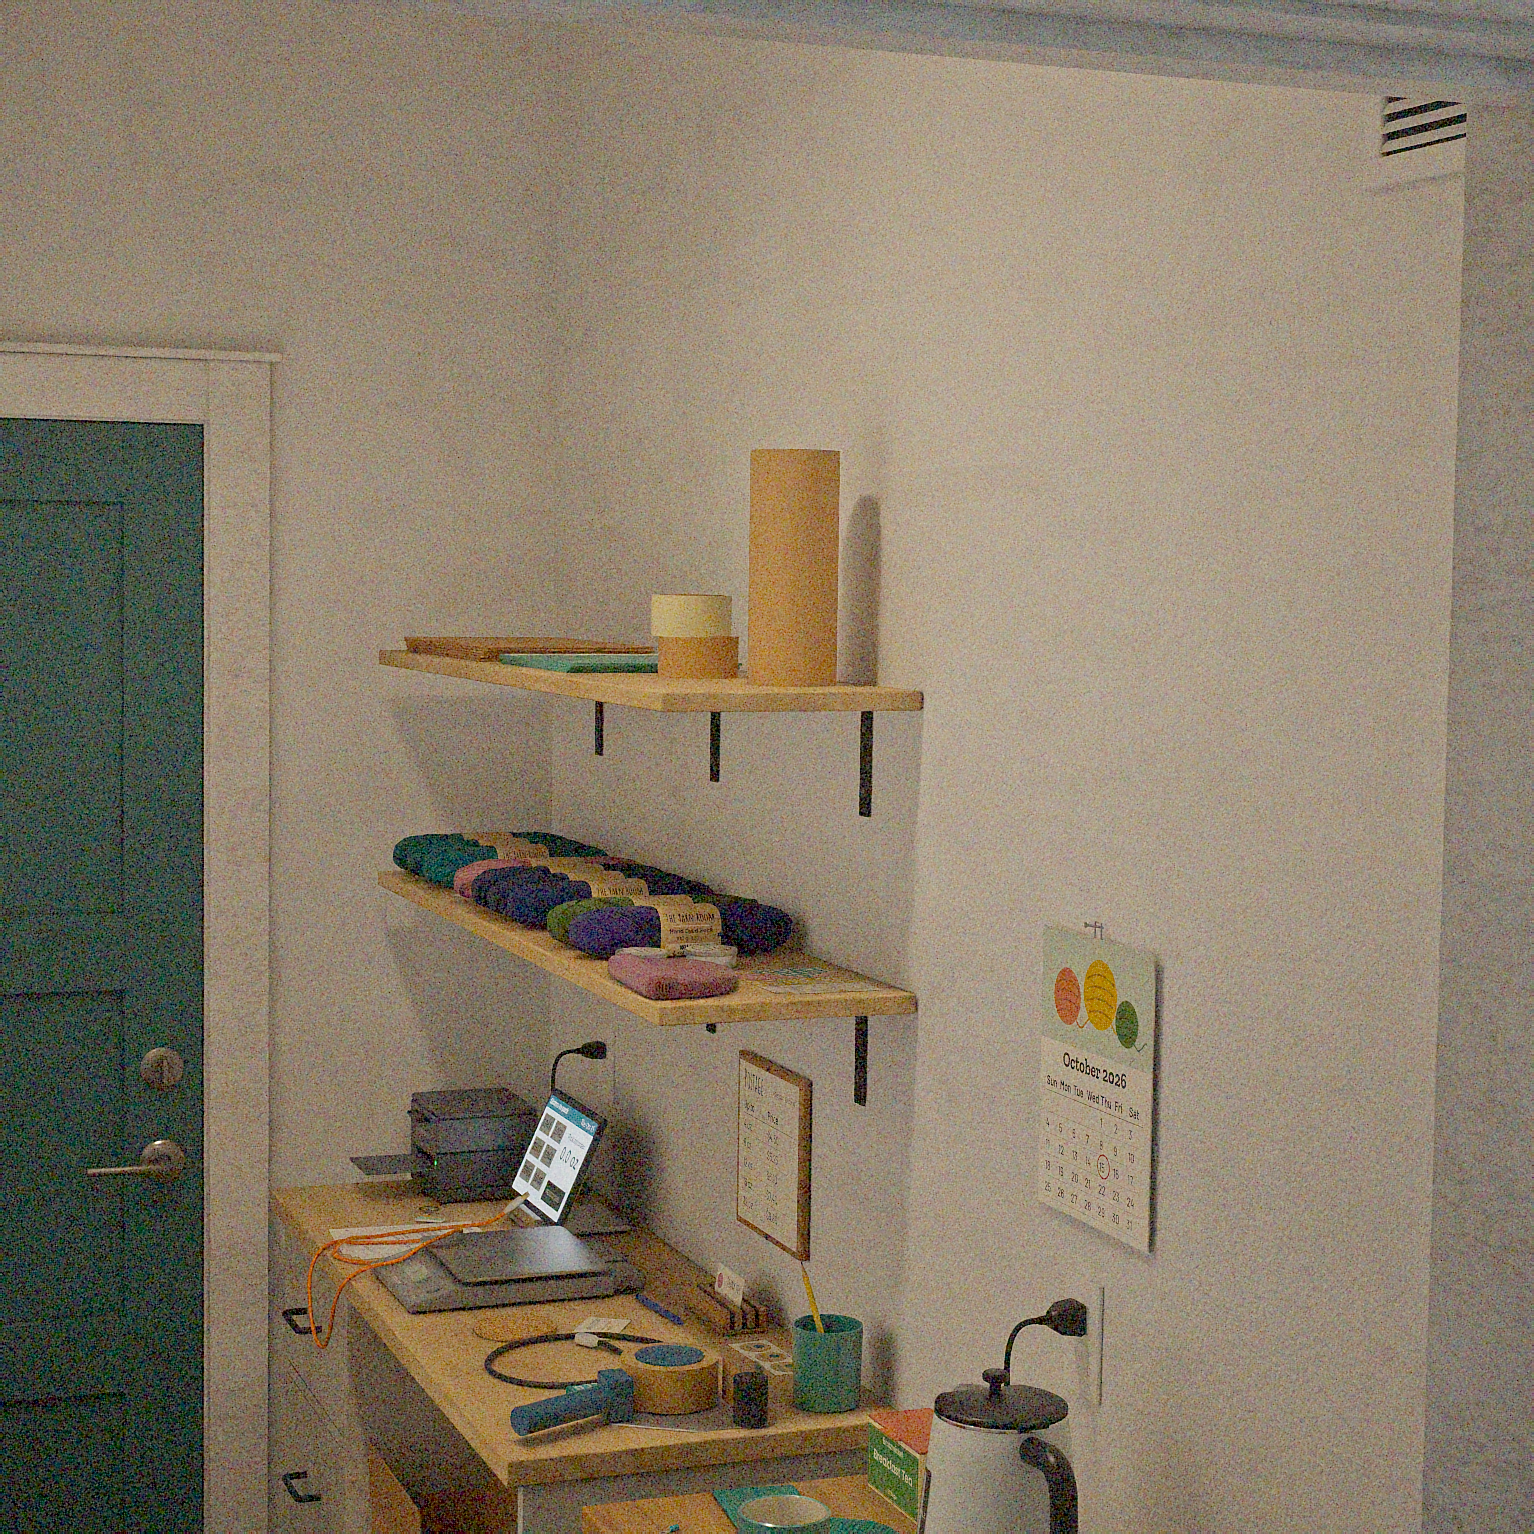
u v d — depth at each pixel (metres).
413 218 4.113
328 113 4.056
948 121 2.863
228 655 4.041
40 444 3.943
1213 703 2.369
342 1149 4.176
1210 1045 2.381
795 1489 2.800
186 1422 4.120
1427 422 2.068
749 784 3.439
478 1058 4.243
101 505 3.995
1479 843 1.152
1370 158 2.123
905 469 2.977
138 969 4.046
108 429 3.975
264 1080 4.106
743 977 3.051
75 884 4.020
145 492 4.000
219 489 4.019
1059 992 2.630
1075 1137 2.603
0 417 3.926
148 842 4.038
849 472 3.124
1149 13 0.974
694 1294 3.390
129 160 3.958
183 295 3.999
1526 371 1.101
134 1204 4.069
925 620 2.932
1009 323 2.734
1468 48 1.029
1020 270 2.709
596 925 3.165
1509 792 1.114
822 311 3.195
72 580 3.988
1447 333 2.043
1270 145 2.272
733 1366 2.999
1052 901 2.660
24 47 3.894
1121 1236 2.519
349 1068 4.171
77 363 3.940
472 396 4.165
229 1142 4.093
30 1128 4.022
